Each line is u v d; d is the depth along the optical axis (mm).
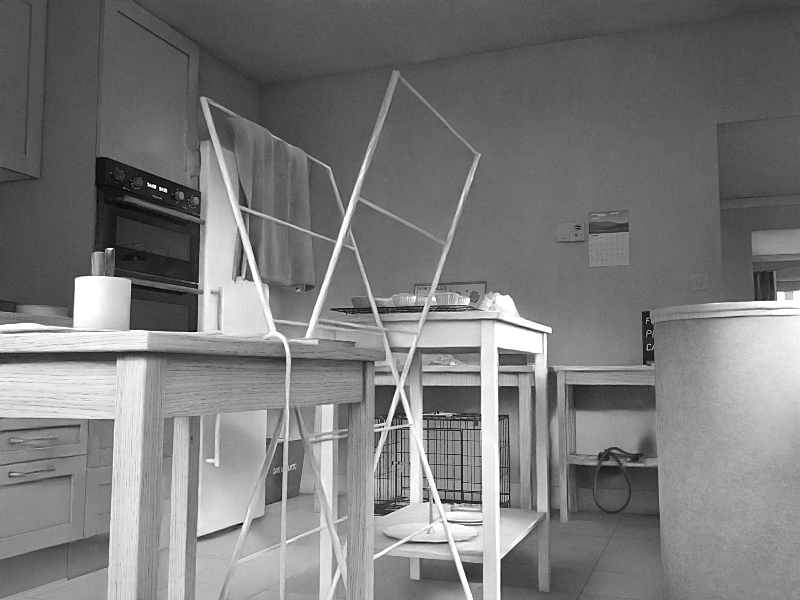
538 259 4459
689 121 4246
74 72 3006
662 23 4305
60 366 860
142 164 3154
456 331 2093
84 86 2983
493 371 2040
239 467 3649
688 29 4292
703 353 2119
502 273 4523
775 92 4112
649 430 4171
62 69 3027
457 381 3963
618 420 4230
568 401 4244
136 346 800
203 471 3385
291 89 5121
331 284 4893
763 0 4051
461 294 4572
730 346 2071
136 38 3161
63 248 2947
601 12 4172
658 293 4219
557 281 4410
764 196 8447
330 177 2209
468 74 4707
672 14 4199
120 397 819
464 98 4702
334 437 1618
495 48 4626
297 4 4084
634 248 4283
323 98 5033
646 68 4350
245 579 2810
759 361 2034
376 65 4880
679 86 4281
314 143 5026
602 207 4362
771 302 2029
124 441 813
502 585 2733
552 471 4325
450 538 1998
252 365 1024
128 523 802
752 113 4141
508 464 4412
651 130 4310
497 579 1994
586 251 4370
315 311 1518
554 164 4477
